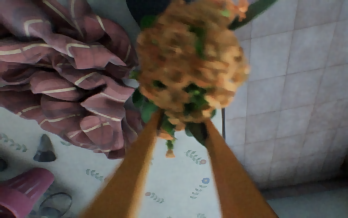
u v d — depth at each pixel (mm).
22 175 357
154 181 461
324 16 702
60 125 249
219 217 561
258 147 1046
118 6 253
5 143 364
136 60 272
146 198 497
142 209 520
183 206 526
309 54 777
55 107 243
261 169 1146
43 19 184
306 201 1100
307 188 1196
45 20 186
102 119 267
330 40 751
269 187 1248
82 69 224
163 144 392
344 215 960
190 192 497
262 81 831
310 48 764
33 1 195
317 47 763
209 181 478
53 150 375
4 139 359
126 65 266
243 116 927
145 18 128
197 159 430
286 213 1042
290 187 1235
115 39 262
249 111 913
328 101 908
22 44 189
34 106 265
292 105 908
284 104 902
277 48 756
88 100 221
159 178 458
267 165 1130
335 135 1030
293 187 1230
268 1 74
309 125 981
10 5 174
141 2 202
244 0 75
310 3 676
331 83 856
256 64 787
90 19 216
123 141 301
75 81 217
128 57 282
